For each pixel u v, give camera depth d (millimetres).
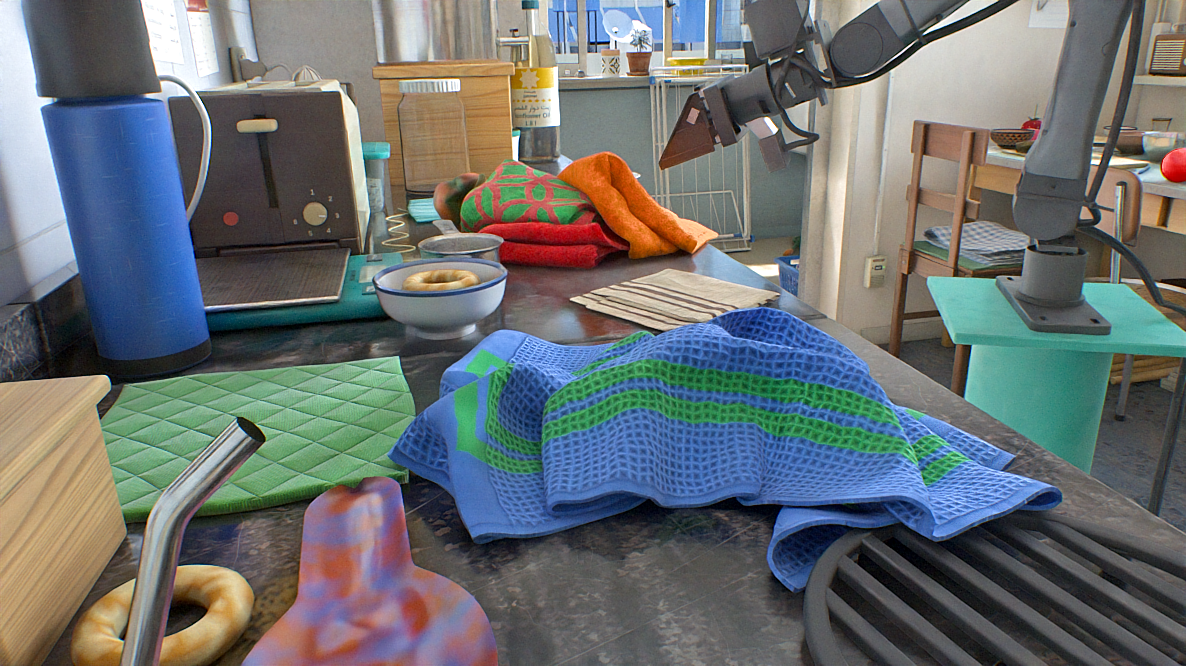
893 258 3094
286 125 835
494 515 391
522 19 1762
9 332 519
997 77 2953
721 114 955
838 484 397
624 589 353
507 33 1764
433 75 1387
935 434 445
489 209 913
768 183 4857
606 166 890
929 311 2977
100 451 379
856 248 3044
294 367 594
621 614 337
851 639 302
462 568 370
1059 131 841
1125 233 1884
